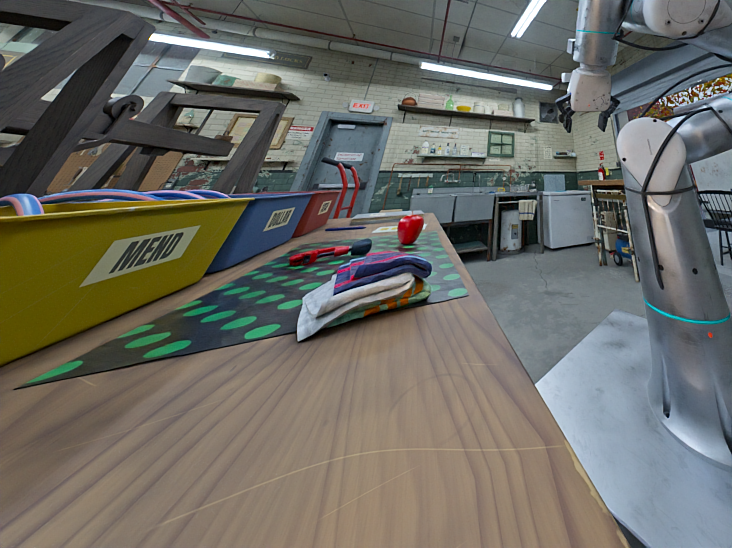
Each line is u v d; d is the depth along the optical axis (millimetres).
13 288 217
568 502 123
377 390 192
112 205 424
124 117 934
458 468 139
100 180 1065
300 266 489
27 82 561
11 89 547
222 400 185
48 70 584
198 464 143
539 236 4003
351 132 3751
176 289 376
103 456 148
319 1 3145
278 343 252
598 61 486
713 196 3633
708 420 281
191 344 251
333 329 275
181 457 147
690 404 295
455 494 127
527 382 197
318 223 922
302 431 161
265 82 3196
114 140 944
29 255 221
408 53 4428
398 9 3312
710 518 221
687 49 3031
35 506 125
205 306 331
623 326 515
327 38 3937
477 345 244
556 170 4842
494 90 4973
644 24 390
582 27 490
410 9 3316
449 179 3915
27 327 232
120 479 136
